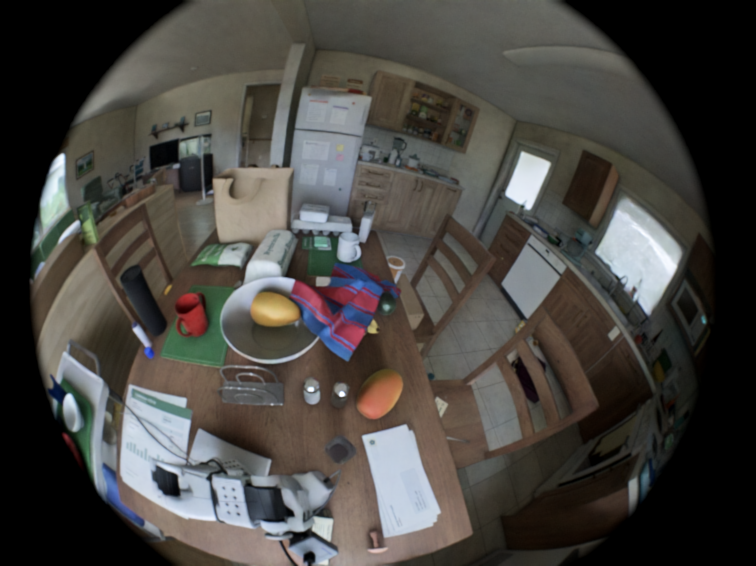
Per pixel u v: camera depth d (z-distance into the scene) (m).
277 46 1.214
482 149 2.685
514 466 0.871
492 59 0.912
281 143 1.723
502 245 2.381
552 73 0.604
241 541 0.123
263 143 4.014
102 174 1.131
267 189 0.672
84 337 0.247
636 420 0.365
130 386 0.247
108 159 1.131
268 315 0.489
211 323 0.487
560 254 1.542
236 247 0.712
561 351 0.487
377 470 0.330
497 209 3.214
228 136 2.766
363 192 2.448
